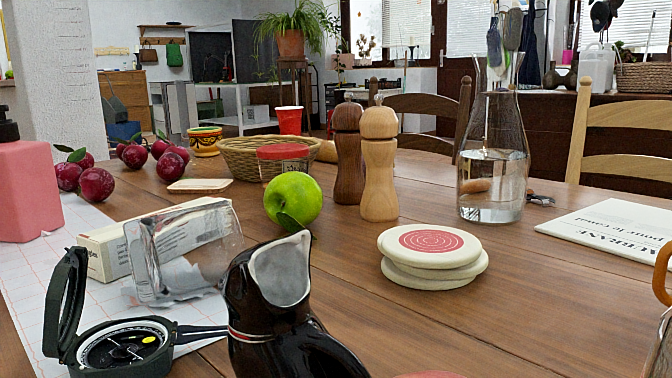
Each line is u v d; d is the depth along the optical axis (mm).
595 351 338
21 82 2551
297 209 590
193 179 895
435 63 6055
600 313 390
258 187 857
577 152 1137
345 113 692
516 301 417
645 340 348
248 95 7744
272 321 242
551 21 4529
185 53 7898
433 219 649
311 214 605
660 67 2531
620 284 439
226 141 991
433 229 500
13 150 574
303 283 275
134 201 790
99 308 425
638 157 1050
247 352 247
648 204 681
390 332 377
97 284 474
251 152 850
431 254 434
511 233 586
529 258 508
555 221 605
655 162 1023
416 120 6037
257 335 244
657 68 2542
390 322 392
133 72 7097
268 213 606
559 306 405
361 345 360
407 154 5110
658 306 396
